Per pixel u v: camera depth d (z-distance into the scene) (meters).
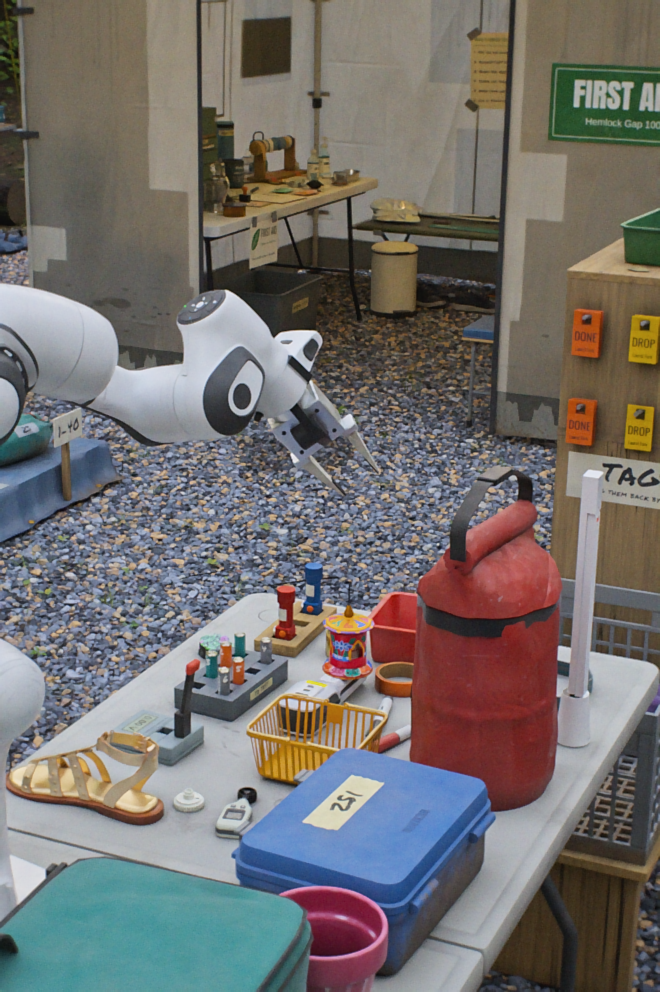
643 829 2.935
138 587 4.997
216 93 8.673
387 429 6.742
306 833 1.936
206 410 1.952
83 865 1.684
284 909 1.614
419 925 1.911
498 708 2.187
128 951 1.546
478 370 7.712
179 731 2.375
